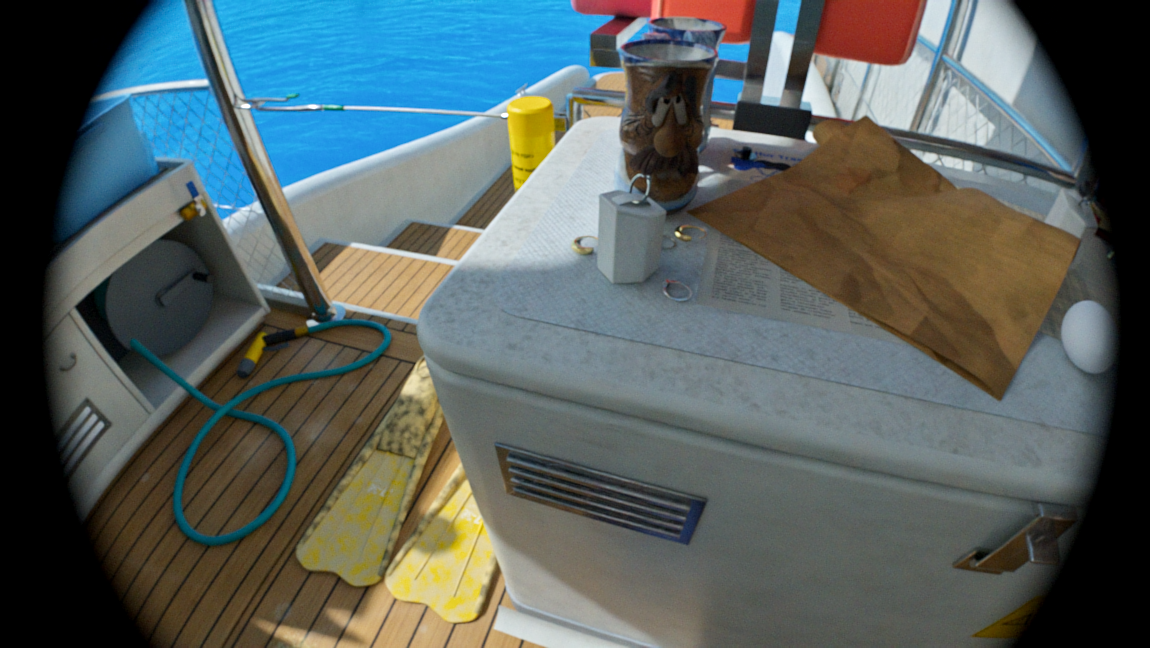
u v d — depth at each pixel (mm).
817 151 483
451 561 776
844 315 316
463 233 2461
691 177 385
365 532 809
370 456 923
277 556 777
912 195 430
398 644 685
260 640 672
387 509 843
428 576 756
